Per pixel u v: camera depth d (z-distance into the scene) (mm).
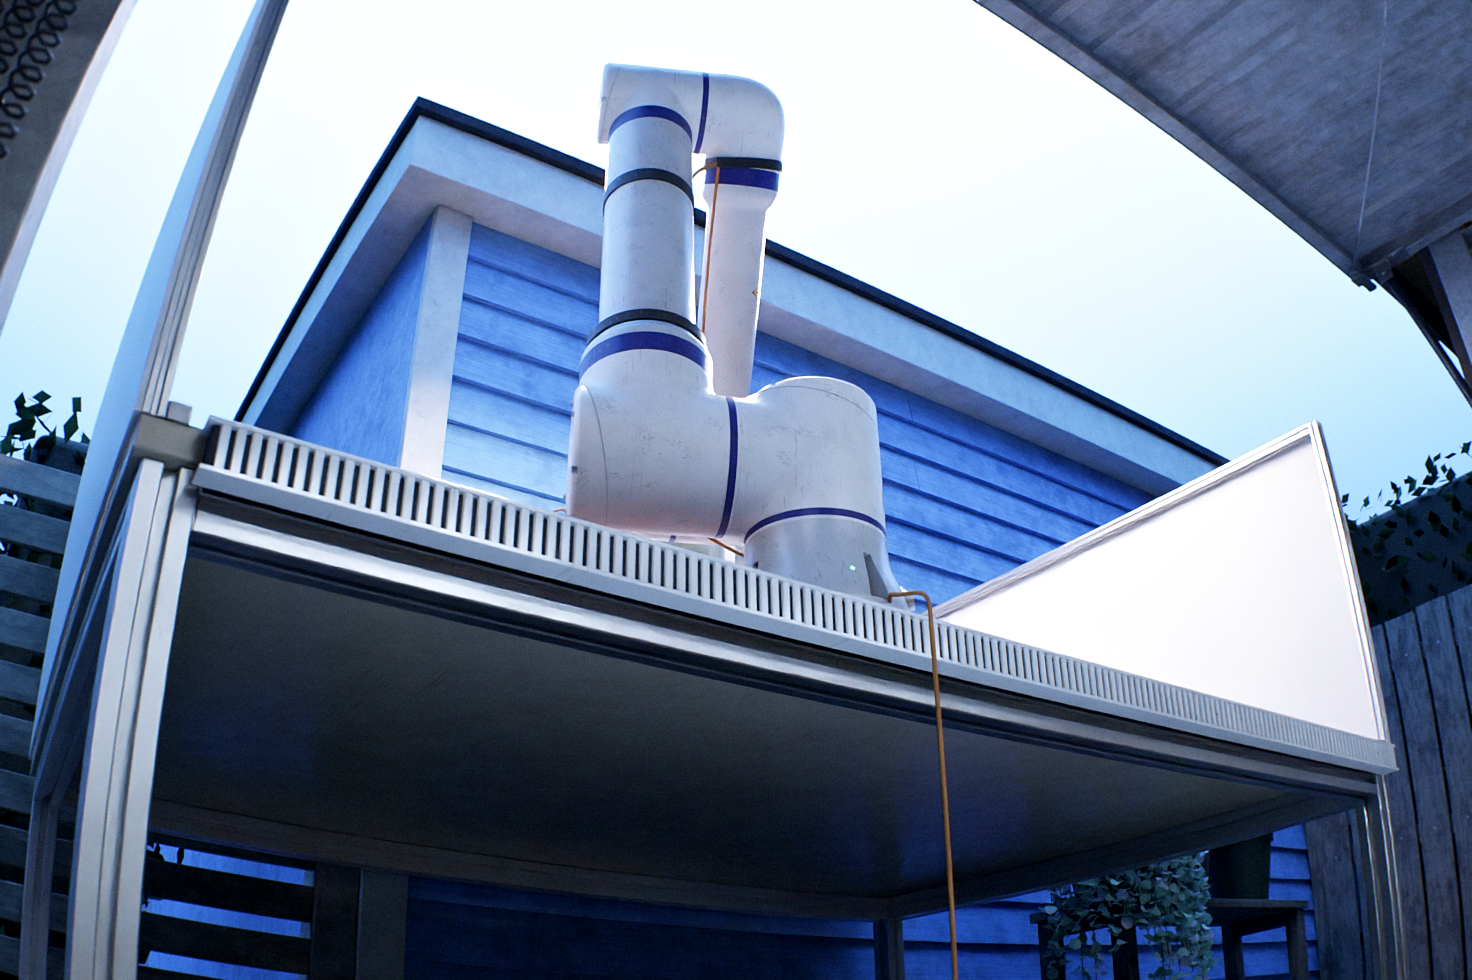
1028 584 2644
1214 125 2101
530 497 2702
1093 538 2489
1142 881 2485
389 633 1152
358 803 1811
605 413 1279
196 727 1458
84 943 678
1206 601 2229
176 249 909
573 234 2959
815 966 2656
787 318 3296
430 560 956
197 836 1871
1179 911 2480
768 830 1969
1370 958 3657
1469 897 3388
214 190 935
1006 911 3069
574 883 2253
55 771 1565
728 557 2951
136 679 779
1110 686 1341
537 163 2937
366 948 2090
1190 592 2266
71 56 544
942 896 2552
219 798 1819
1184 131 2074
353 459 890
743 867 2276
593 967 2345
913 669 1216
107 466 1016
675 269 1441
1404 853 3669
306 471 866
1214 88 1999
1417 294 3031
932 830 2004
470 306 2797
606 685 1292
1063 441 3908
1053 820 1973
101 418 1670
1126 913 2473
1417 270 2971
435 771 1623
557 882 2233
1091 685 1318
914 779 1681
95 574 1023
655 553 1027
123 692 770
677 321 1378
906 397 3608
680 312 1412
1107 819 1990
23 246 539
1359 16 1801
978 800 1813
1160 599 2325
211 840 1906
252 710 1385
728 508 1303
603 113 1610
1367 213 2284
